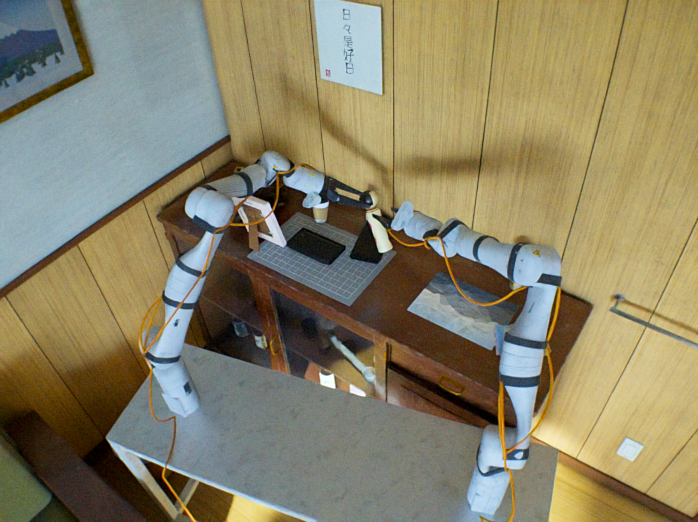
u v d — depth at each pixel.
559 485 2.266
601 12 1.200
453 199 1.843
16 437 1.881
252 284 2.041
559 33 1.294
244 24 1.930
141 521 1.651
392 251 1.957
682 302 1.524
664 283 1.527
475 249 1.301
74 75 1.678
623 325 1.711
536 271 1.129
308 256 1.943
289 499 1.453
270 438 1.591
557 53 1.329
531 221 1.699
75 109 1.753
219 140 2.362
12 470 1.688
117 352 2.346
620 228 1.516
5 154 1.610
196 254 1.375
